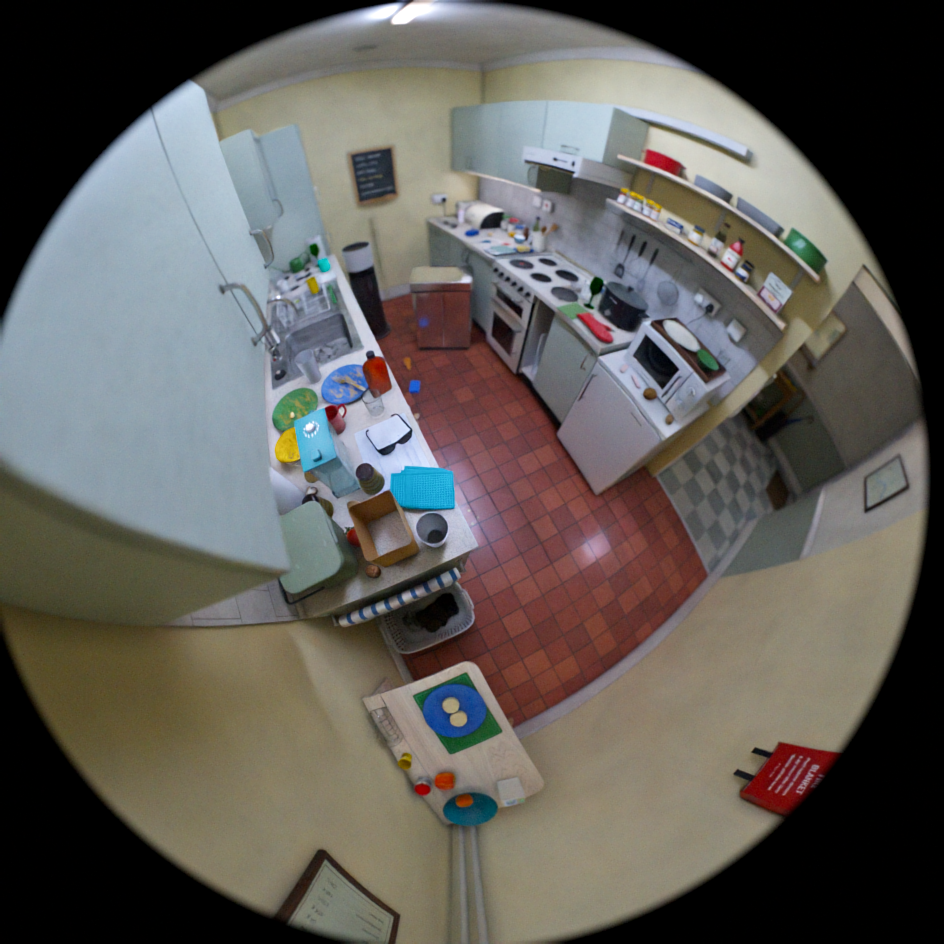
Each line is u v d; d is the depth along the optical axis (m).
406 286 2.757
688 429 1.415
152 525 0.112
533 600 1.585
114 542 0.087
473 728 0.714
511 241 1.791
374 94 0.696
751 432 2.127
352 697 0.726
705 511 1.772
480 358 2.371
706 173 0.393
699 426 1.320
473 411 2.132
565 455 1.979
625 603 1.541
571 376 1.578
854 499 0.455
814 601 0.438
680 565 1.617
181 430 0.169
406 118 1.005
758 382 0.816
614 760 0.616
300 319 1.357
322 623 0.845
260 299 0.489
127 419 0.103
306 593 0.780
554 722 1.137
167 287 0.147
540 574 1.649
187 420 0.180
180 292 0.173
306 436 0.721
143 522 0.104
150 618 0.204
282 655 0.540
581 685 1.341
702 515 1.759
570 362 1.524
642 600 1.539
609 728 0.840
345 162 1.245
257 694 0.376
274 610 0.607
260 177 0.697
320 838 0.186
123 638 0.163
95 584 0.094
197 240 0.197
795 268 0.325
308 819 0.214
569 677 1.371
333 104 0.674
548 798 0.570
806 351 1.136
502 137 0.972
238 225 0.366
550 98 0.601
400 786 0.553
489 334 2.264
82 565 0.073
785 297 0.421
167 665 0.218
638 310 1.142
